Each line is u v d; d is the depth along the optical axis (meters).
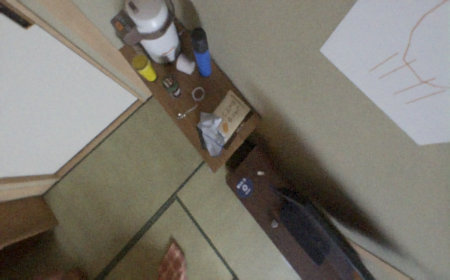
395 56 0.242
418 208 0.395
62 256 1.262
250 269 1.332
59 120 1.062
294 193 0.742
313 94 0.435
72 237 1.290
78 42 0.811
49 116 0.995
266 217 0.965
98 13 0.793
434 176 0.312
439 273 0.491
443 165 0.287
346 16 0.260
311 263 0.936
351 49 0.285
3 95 0.763
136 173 1.410
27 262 1.239
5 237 0.995
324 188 0.786
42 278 1.053
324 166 0.644
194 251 1.329
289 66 0.440
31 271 1.231
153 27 0.636
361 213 0.646
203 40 0.618
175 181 1.420
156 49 0.736
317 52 0.345
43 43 0.747
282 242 0.946
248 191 0.985
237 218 1.398
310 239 0.948
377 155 0.392
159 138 1.479
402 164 0.352
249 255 1.351
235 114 0.798
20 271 1.226
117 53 1.002
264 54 0.495
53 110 0.988
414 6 0.197
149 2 0.624
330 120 0.446
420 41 0.212
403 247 0.558
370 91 0.306
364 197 0.555
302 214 0.637
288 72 0.459
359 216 0.677
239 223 1.391
